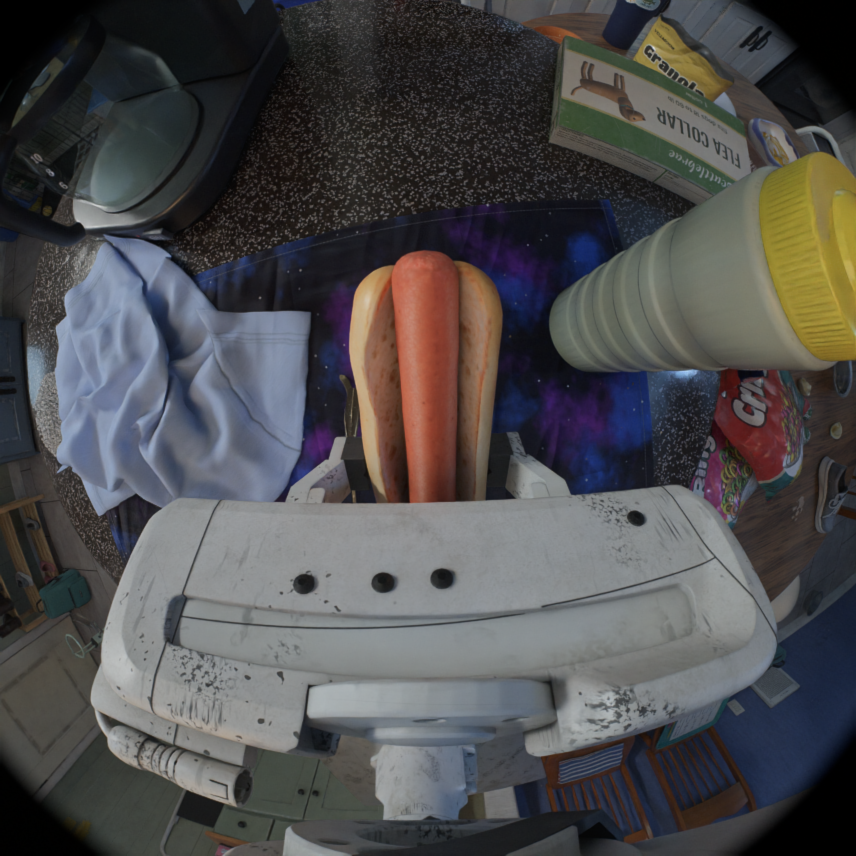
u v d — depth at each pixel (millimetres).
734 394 499
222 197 242
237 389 252
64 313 256
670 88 190
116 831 690
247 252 248
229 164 221
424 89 226
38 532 1382
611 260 162
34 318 257
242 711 56
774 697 1028
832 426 535
